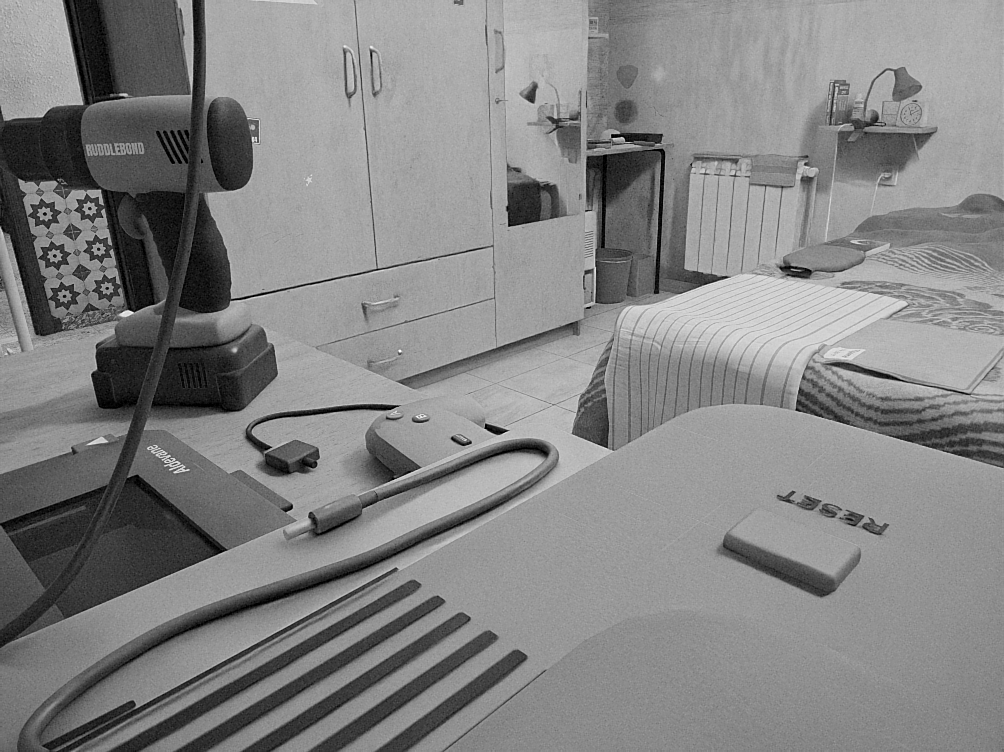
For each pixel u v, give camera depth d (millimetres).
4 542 297
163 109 483
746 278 2080
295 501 421
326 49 2093
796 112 3212
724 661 83
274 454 458
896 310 1768
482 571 123
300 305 2243
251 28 1931
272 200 2095
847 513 137
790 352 1477
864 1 2893
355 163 2253
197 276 532
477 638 108
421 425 458
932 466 153
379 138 2291
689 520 136
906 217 2673
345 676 101
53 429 523
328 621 112
